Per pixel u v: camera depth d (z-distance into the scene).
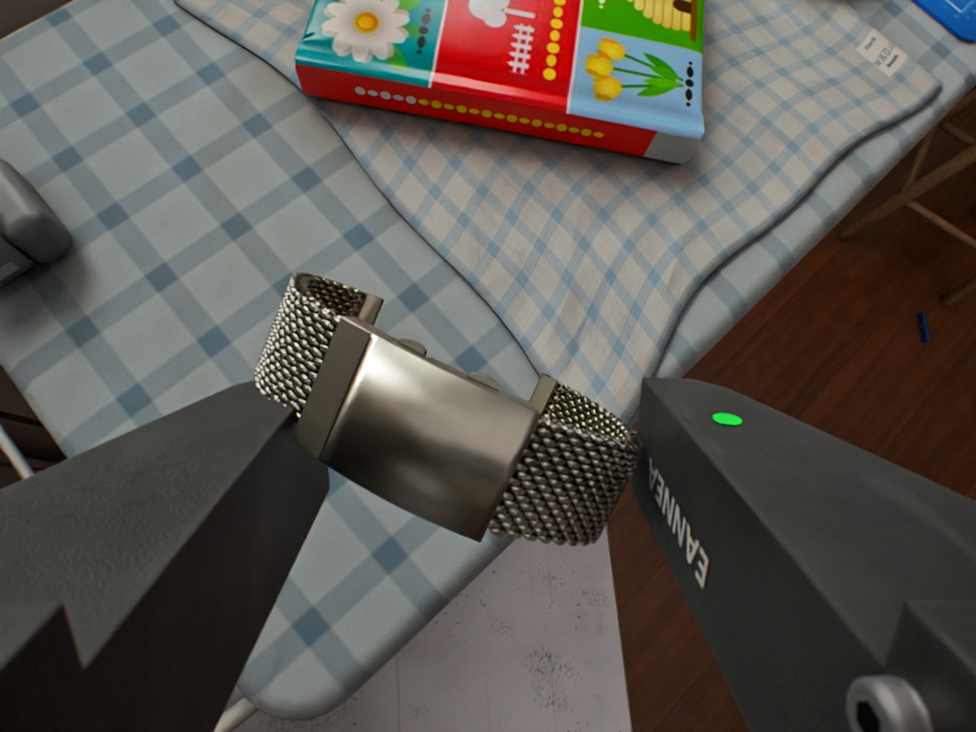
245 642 0.074
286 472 0.091
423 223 0.281
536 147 0.302
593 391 0.267
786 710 0.058
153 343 0.254
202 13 0.303
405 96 0.282
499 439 0.083
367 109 0.296
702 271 0.290
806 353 1.269
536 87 0.280
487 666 0.316
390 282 0.274
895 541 0.060
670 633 1.077
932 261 1.375
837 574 0.055
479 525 0.085
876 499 0.069
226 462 0.076
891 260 1.362
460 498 0.085
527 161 0.299
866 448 1.222
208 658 0.064
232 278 0.266
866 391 1.259
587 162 0.302
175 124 0.285
